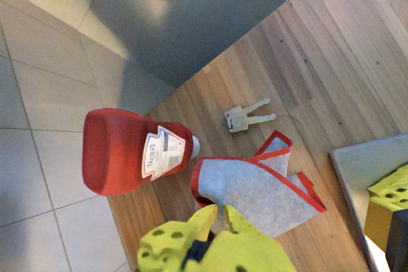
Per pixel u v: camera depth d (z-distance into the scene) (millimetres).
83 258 236
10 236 187
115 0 389
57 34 358
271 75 200
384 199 136
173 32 538
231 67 223
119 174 119
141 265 52
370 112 160
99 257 254
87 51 416
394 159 143
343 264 182
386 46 151
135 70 586
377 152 148
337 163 164
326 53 173
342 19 164
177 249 55
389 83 152
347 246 179
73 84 341
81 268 230
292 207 192
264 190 181
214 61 234
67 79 334
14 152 219
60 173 255
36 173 230
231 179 149
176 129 185
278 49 194
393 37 149
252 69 210
